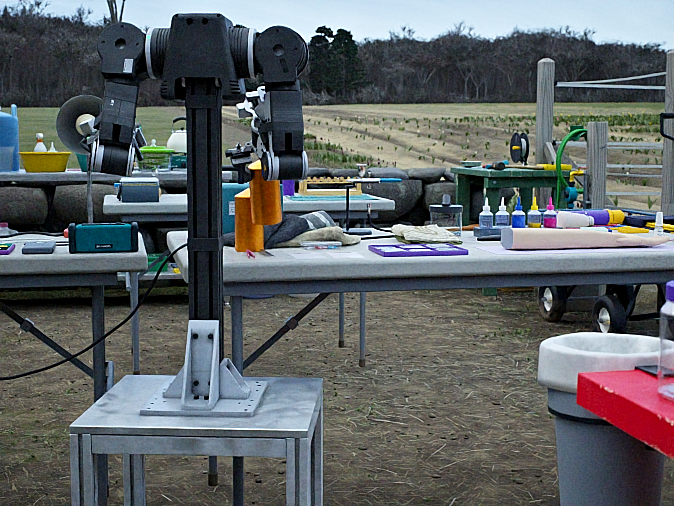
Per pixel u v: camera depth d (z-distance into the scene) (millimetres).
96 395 2464
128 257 2361
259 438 1872
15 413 3710
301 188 4749
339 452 3265
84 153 2651
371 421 3621
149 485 2952
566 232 2441
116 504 2800
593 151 5924
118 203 4098
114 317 5669
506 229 2452
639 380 1147
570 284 2399
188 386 1999
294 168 1976
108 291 6592
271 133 1958
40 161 5761
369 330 5314
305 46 2006
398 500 2837
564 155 7093
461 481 2995
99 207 6620
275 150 1958
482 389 4083
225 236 2531
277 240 2466
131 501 2286
